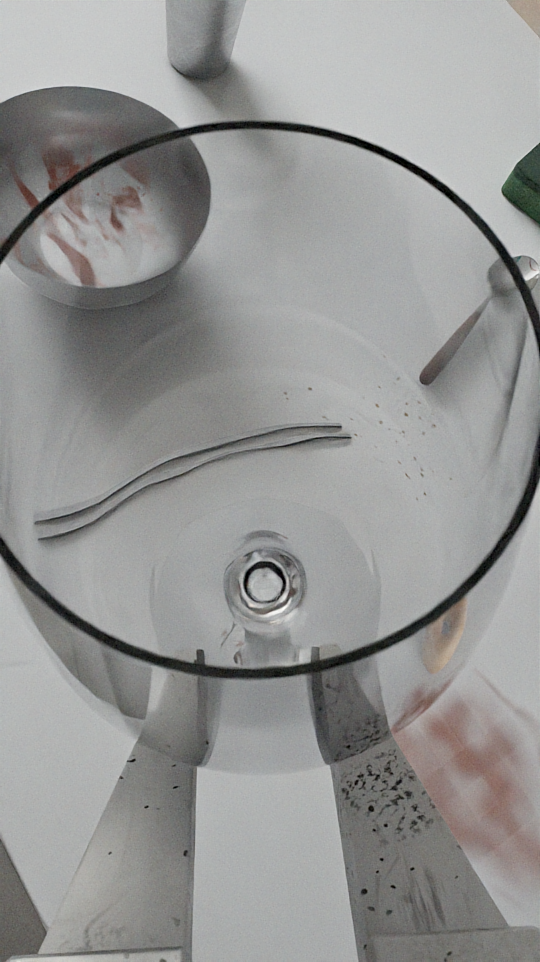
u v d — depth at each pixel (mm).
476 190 699
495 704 523
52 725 468
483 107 741
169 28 656
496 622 545
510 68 770
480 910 131
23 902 1065
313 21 743
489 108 742
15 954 1041
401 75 737
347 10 758
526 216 698
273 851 464
